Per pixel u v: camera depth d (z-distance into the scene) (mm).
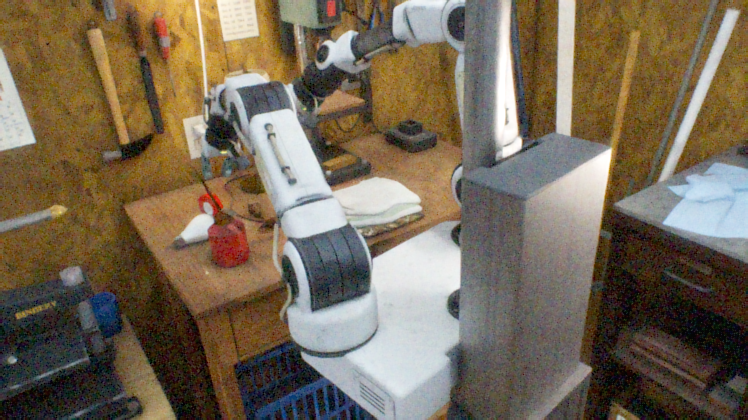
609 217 2135
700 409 1353
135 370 1367
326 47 1057
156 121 1453
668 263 1296
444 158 1661
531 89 2256
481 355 733
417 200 1373
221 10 1461
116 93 1375
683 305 1699
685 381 1413
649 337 1491
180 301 1525
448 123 2067
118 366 1382
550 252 673
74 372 1273
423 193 1461
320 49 1070
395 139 1752
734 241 1182
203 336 1236
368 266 746
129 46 1371
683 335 1552
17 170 1330
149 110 1453
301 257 727
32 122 1312
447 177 1542
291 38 1548
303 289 727
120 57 1369
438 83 1970
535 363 749
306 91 1102
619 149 2008
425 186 1498
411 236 1353
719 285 1208
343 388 810
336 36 1680
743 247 1159
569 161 666
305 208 755
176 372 1792
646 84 1848
